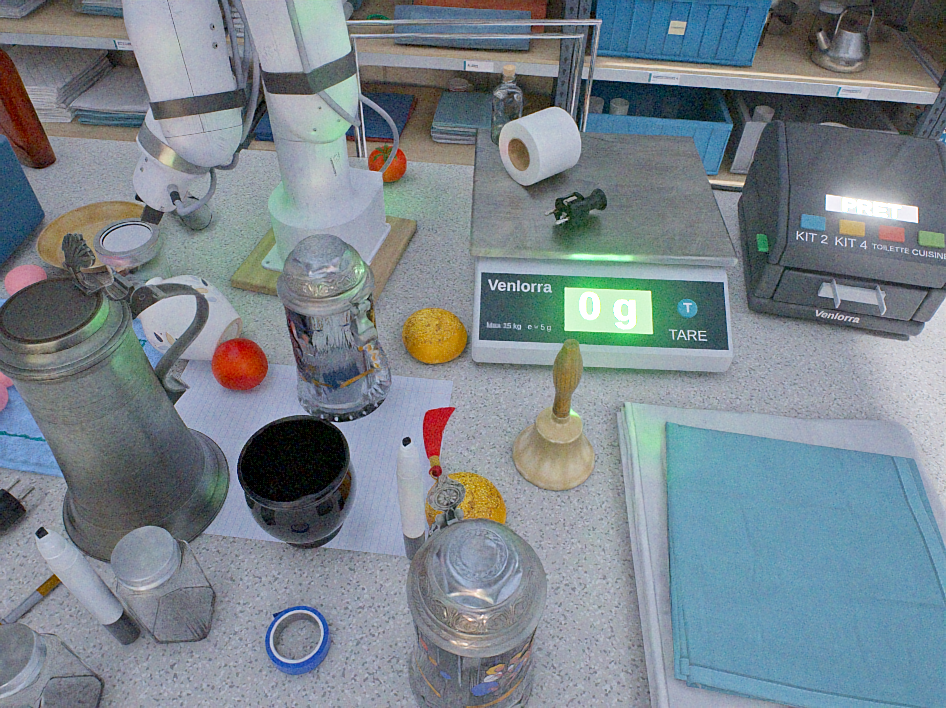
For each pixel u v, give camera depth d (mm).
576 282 758
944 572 562
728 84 2192
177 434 581
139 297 516
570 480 653
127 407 512
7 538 608
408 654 546
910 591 552
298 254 597
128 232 786
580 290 754
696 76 2185
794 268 775
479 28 2179
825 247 743
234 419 706
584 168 874
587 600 579
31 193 894
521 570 409
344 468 549
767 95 2657
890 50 2326
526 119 802
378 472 665
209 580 585
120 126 2655
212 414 710
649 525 609
